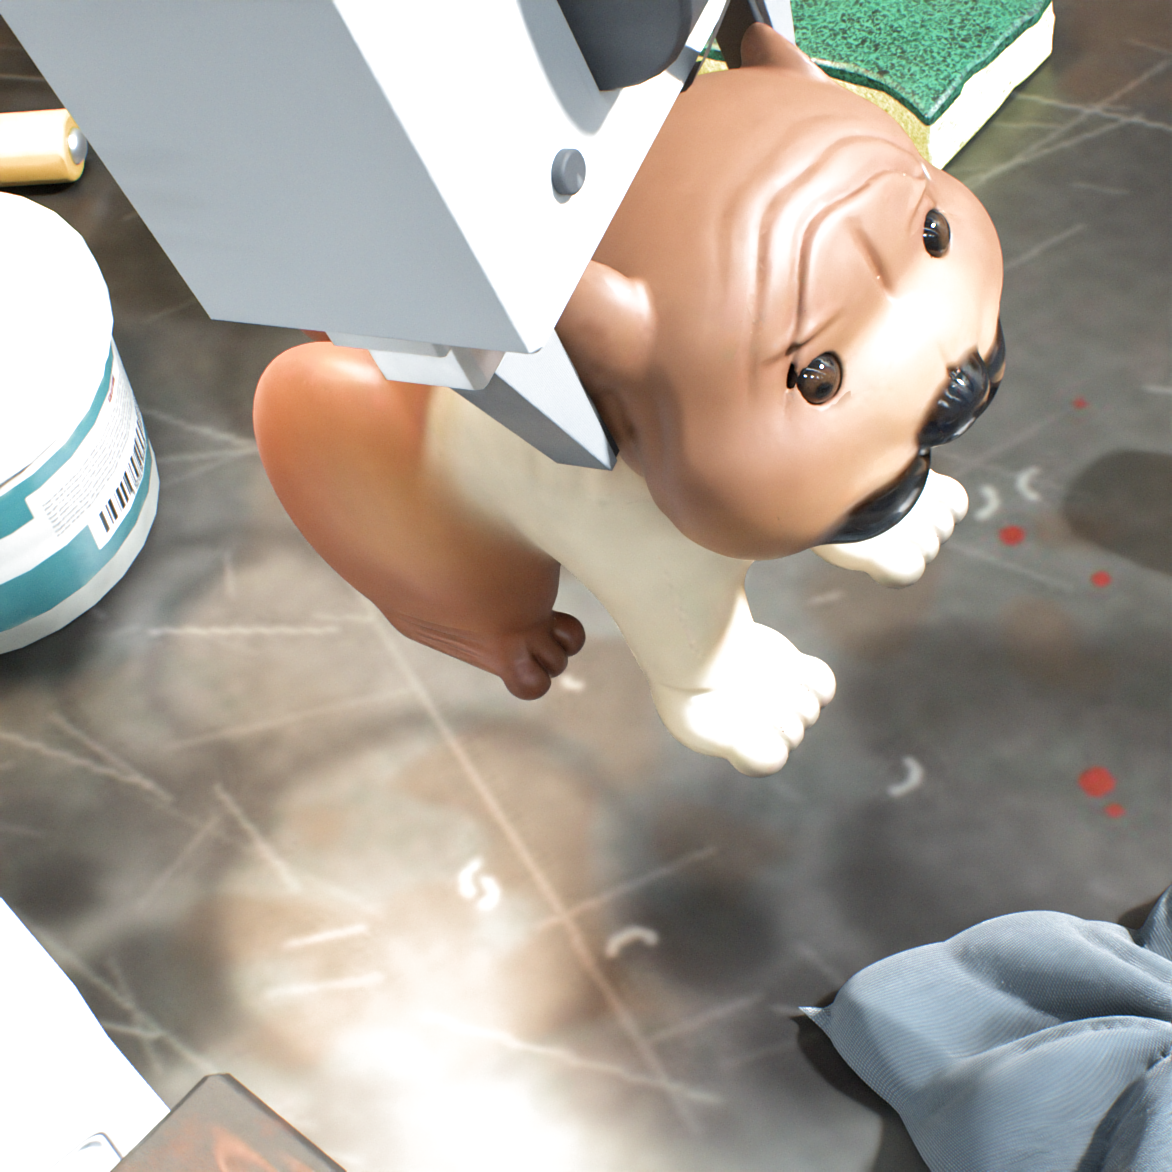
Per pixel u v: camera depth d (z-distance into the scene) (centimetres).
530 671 45.7
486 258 29.9
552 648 45.9
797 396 36.4
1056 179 68.6
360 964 56.2
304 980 56.1
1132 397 63.2
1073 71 71.3
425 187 29.0
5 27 80.5
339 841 58.4
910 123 68.4
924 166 38.3
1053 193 68.3
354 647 62.0
